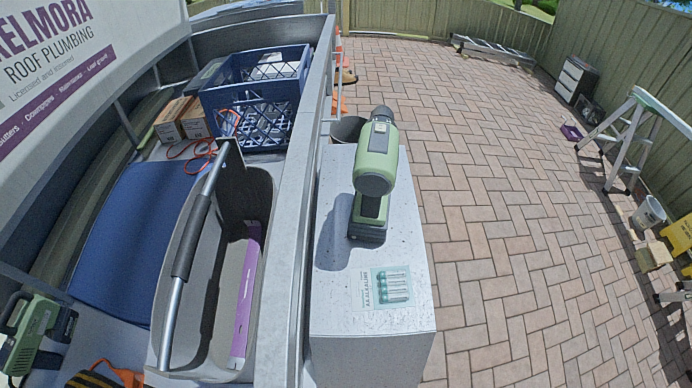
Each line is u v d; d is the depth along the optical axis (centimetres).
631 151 177.5
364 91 220.0
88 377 32.3
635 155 171.7
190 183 77.3
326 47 78.6
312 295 44.2
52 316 33.7
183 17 99.9
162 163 84.3
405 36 348.5
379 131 36.6
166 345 22.1
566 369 74.7
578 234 125.6
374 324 40.9
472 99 222.4
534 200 144.3
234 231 66.7
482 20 303.4
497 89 245.3
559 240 124.0
